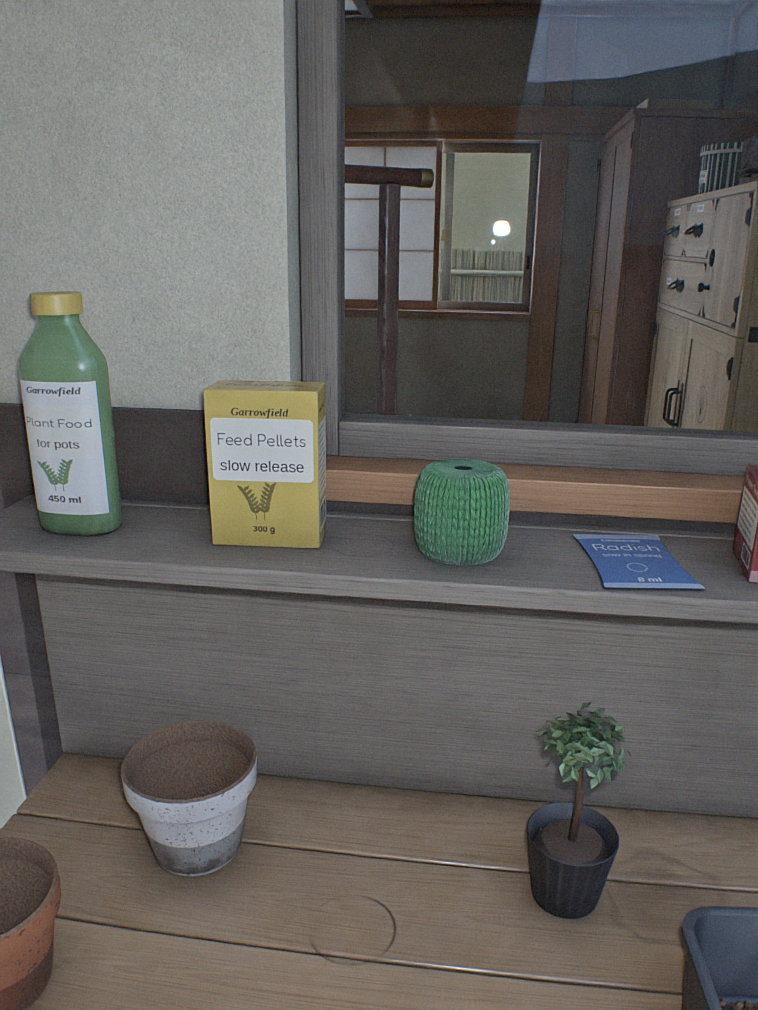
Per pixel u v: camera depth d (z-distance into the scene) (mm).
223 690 833
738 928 577
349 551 664
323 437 667
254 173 675
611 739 644
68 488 671
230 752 772
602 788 811
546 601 599
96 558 642
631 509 719
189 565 632
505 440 766
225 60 648
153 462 770
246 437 639
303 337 759
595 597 592
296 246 725
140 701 852
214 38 643
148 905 687
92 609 821
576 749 628
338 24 670
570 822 705
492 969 630
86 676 851
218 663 822
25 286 736
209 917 676
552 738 799
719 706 762
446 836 777
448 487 614
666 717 773
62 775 855
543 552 667
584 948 649
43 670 872
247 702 834
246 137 666
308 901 696
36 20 655
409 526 724
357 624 785
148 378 750
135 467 774
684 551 673
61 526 685
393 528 718
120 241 710
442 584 606
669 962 635
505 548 675
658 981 617
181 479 772
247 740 752
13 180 704
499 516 627
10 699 893
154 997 599
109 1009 587
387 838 774
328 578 617
